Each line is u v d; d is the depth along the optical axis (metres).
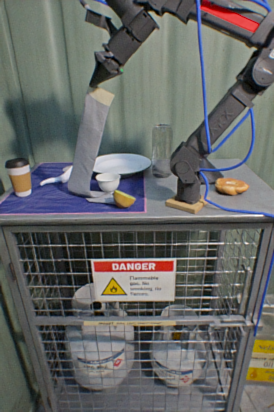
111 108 1.081
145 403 1.198
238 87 0.580
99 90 0.668
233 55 0.974
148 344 1.455
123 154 1.066
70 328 1.188
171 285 0.813
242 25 0.533
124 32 0.569
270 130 1.099
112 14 0.945
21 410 1.073
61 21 0.956
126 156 1.057
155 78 1.011
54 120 1.083
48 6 0.938
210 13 0.531
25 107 1.066
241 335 0.834
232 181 0.809
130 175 0.942
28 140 1.109
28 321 0.894
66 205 0.751
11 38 0.972
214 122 0.617
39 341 0.936
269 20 0.518
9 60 0.967
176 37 0.964
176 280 1.424
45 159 1.154
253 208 0.709
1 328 0.929
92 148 0.723
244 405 1.213
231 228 0.727
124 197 0.698
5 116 0.980
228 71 1.008
